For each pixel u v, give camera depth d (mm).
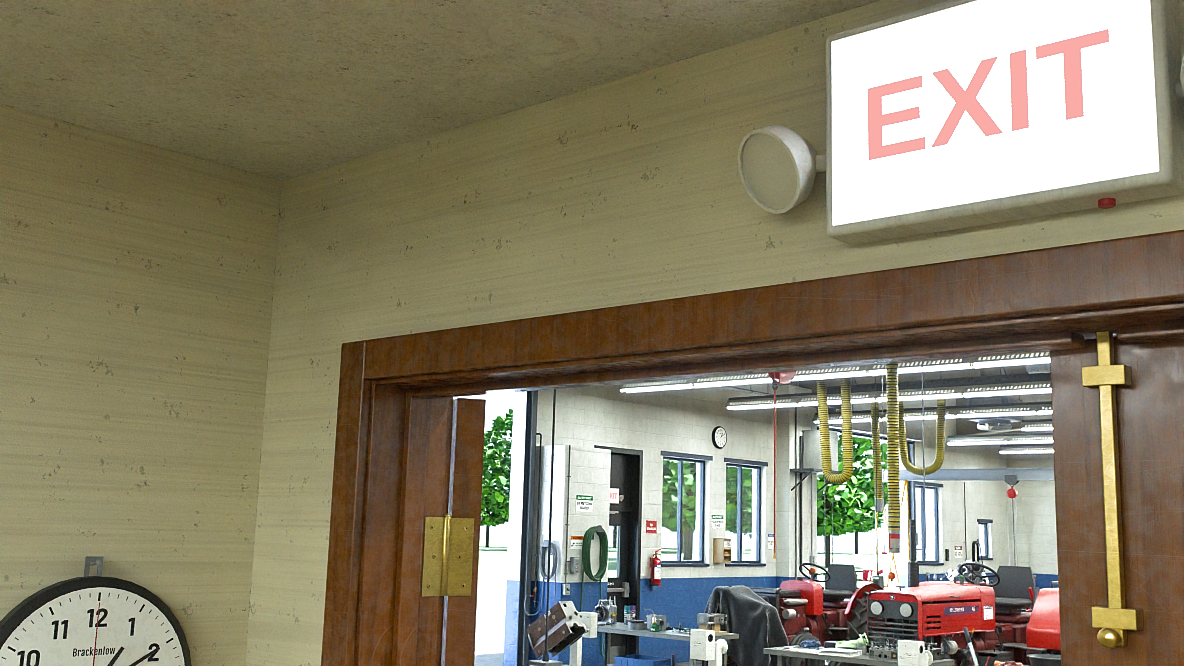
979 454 25368
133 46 1394
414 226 1677
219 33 1349
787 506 19216
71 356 1642
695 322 1296
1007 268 1068
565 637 10959
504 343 1494
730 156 1318
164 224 1765
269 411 1853
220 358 1814
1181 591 1037
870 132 1145
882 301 1147
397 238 1699
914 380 18802
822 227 1225
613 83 1456
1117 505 1070
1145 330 1053
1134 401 1087
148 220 1746
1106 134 992
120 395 1690
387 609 1666
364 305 1729
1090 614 1085
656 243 1372
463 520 1772
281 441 1819
